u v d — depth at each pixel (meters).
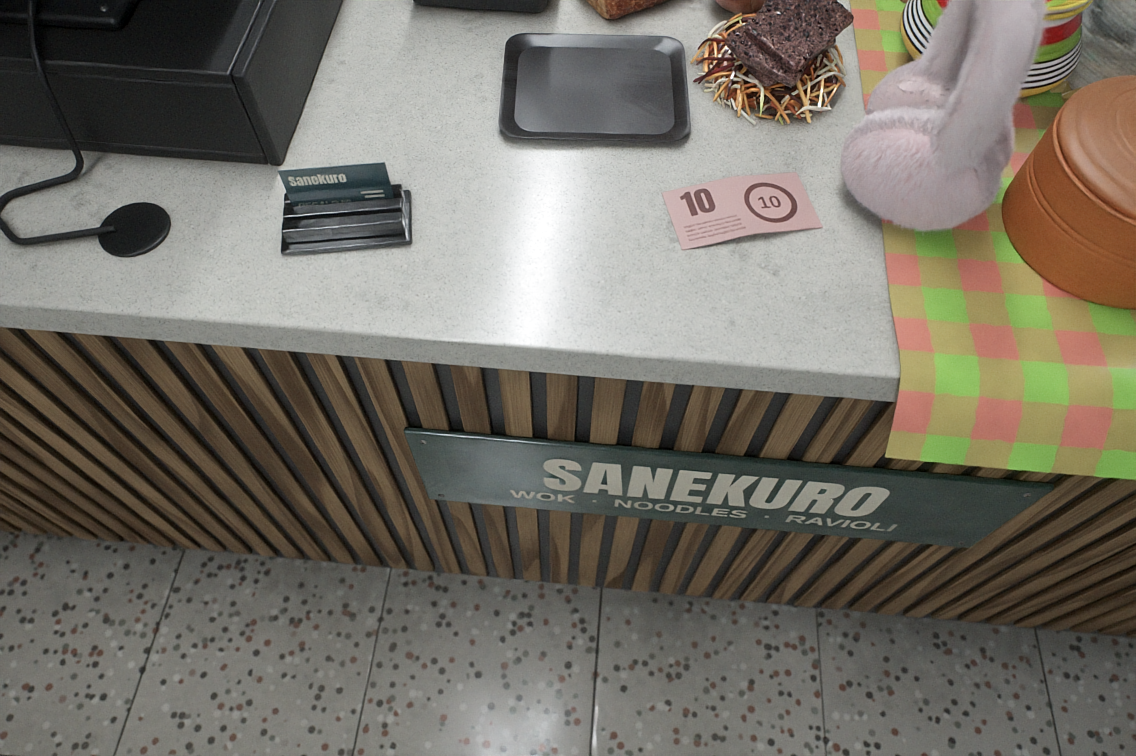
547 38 0.799
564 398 0.778
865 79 0.781
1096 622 1.261
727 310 0.642
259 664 1.407
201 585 1.476
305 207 0.664
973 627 1.451
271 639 1.428
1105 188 0.579
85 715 1.362
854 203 0.701
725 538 1.084
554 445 0.857
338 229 0.657
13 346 0.789
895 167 0.635
